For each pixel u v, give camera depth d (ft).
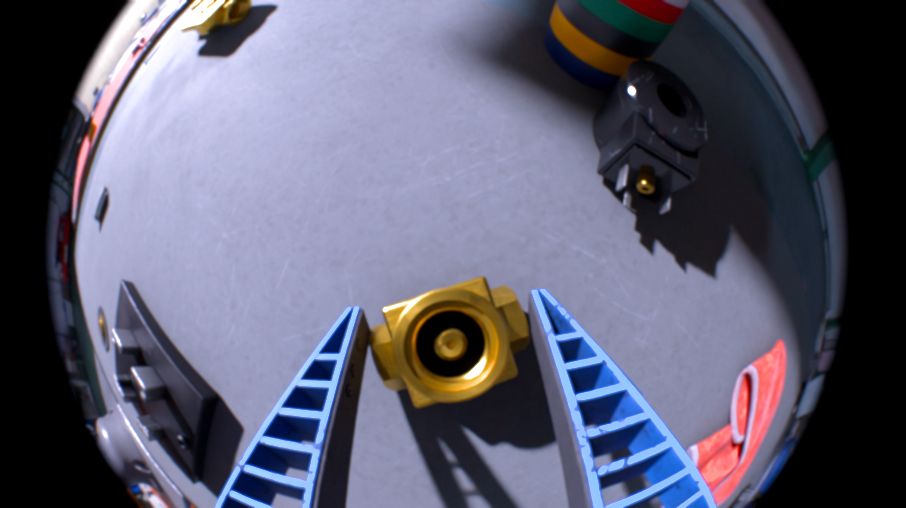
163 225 0.406
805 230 0.447
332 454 0.198
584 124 0.446
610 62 0.388
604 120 0.397
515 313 0.327
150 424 0.267
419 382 0.277
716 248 0.415
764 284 0.404
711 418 0.357
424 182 0.422
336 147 0.431
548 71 0.464
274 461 0.201
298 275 0.397
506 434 0.364
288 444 0.192
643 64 0.324
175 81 0.473
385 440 0.360
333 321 0.388
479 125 0.440
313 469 0.174
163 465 0.298
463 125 0.439
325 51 0.468
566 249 0.409
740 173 0.447
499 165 0.429
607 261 0.407
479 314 0.296
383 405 0.369
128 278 0.384
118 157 0.438
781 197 0.456
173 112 0.452
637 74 0.319
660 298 0.399
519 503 0.342
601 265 0.406
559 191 0.424
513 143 0.436
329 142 0.432
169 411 0.303
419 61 0.462
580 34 0.372
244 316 0.385
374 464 0.352
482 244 0.409
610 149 0.381
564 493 0.344
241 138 0.435
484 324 0.294
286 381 0.371
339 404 0.235
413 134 0.435
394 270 0.401
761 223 0.429
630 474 0.166
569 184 0.426
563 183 0.426
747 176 0.455
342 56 0.464
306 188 0.419
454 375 0.300
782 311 0.391
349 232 0.409
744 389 0.354
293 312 0.388
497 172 0.427
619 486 0.341
